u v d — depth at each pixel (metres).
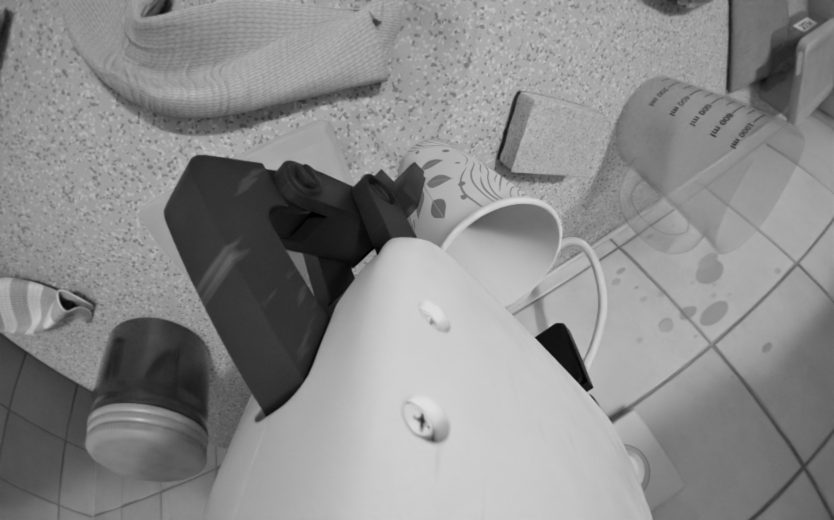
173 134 0.184
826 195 0.287
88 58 0.115
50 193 0.164
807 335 0.233
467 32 0.207
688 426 0.252
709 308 0.302
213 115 0.168
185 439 0.211
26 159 0.142
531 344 0.077
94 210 0.187
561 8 0.212
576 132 0.259
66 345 0.236
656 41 0.249
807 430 0.190
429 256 0.067
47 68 0.120
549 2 0.207
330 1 0.170
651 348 0.308
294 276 0.057
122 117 0.163
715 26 0.252
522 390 0.053
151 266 0.231
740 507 0.190
